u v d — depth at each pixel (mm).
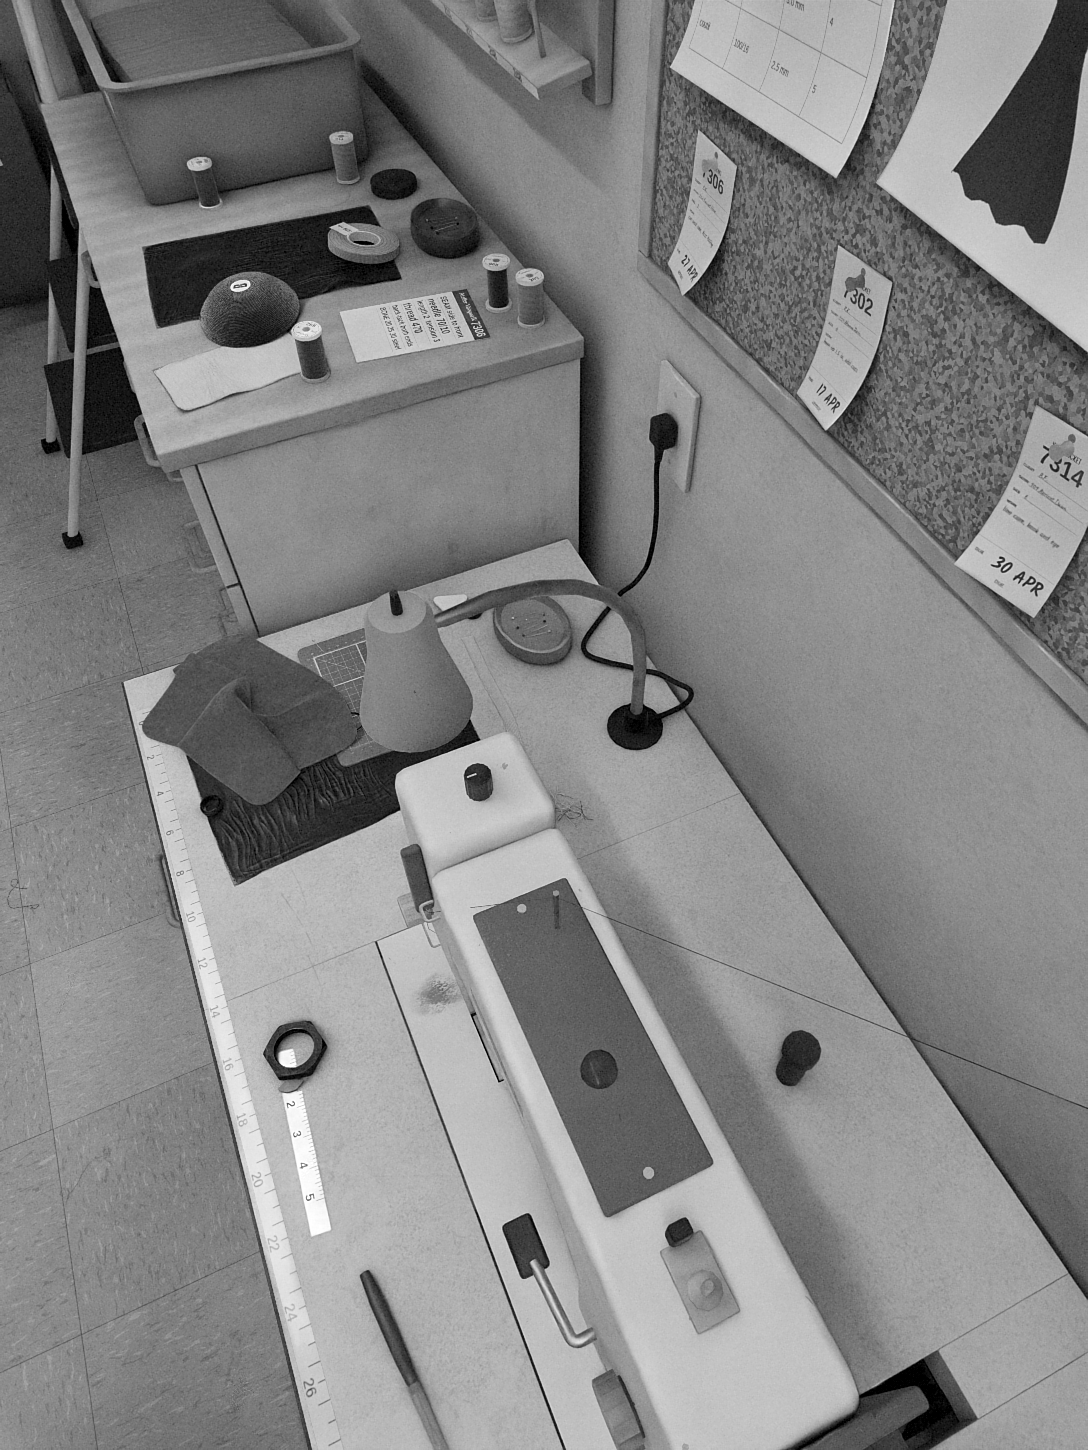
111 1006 1671
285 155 1283
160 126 1202
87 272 1435
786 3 636
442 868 650
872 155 613
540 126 1061
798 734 992
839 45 606
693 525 1049
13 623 2214
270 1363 1358
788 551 889
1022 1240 750
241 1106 822
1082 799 653
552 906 616
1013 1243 749
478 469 1155
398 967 893
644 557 1204
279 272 1163
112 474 2523
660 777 1011
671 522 1098
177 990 1686
